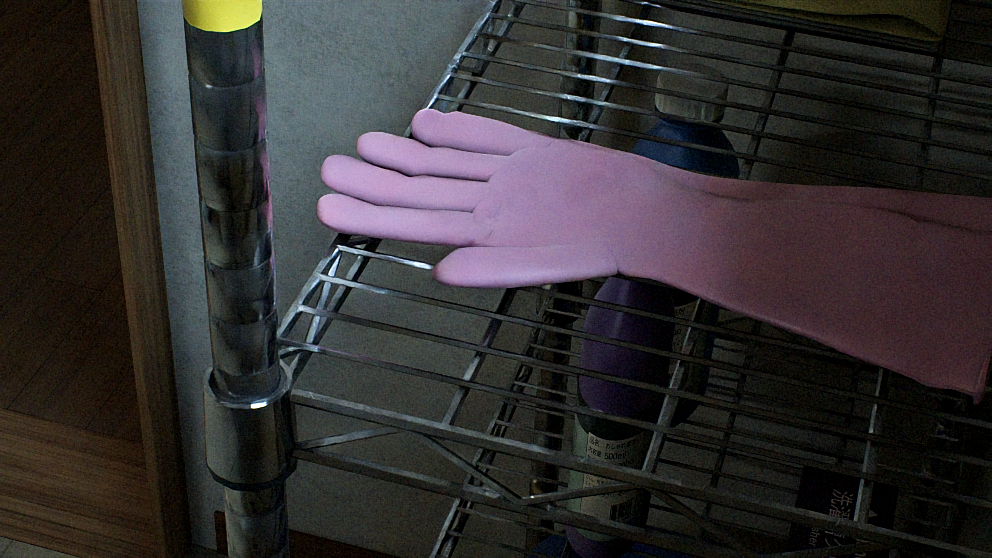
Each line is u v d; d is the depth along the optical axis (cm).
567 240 69.9
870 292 68.0
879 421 64.5
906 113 82.6
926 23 85.4
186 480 168.5
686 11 90.3
